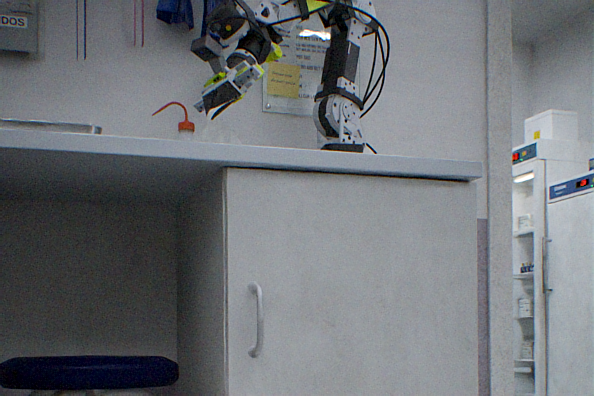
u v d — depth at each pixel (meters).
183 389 1.799
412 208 1.546
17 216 1.764
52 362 1.399
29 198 1.752
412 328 1.546
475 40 2.132
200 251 1.632
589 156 5.412
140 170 1.486
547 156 5.316
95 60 1.843
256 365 1.454
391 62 2.060
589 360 4.835
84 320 1.805
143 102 1.875
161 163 1.432
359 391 1.513
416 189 1.549
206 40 1.577
